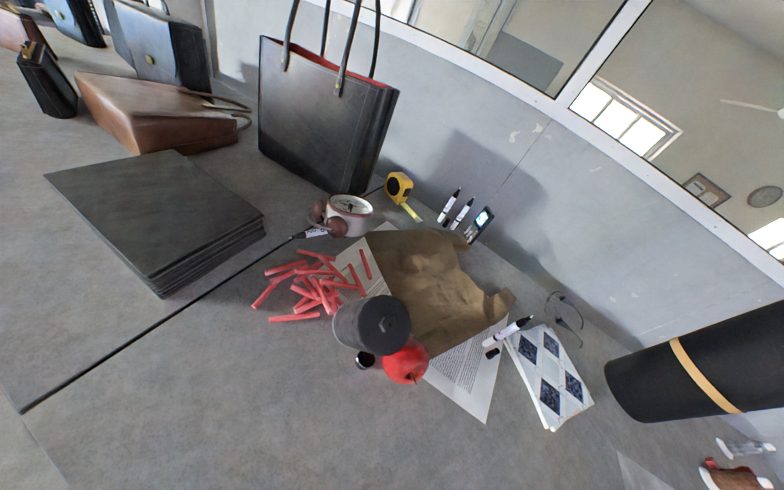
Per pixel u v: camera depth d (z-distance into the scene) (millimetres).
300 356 303
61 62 543
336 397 284
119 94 361
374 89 391
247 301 323
